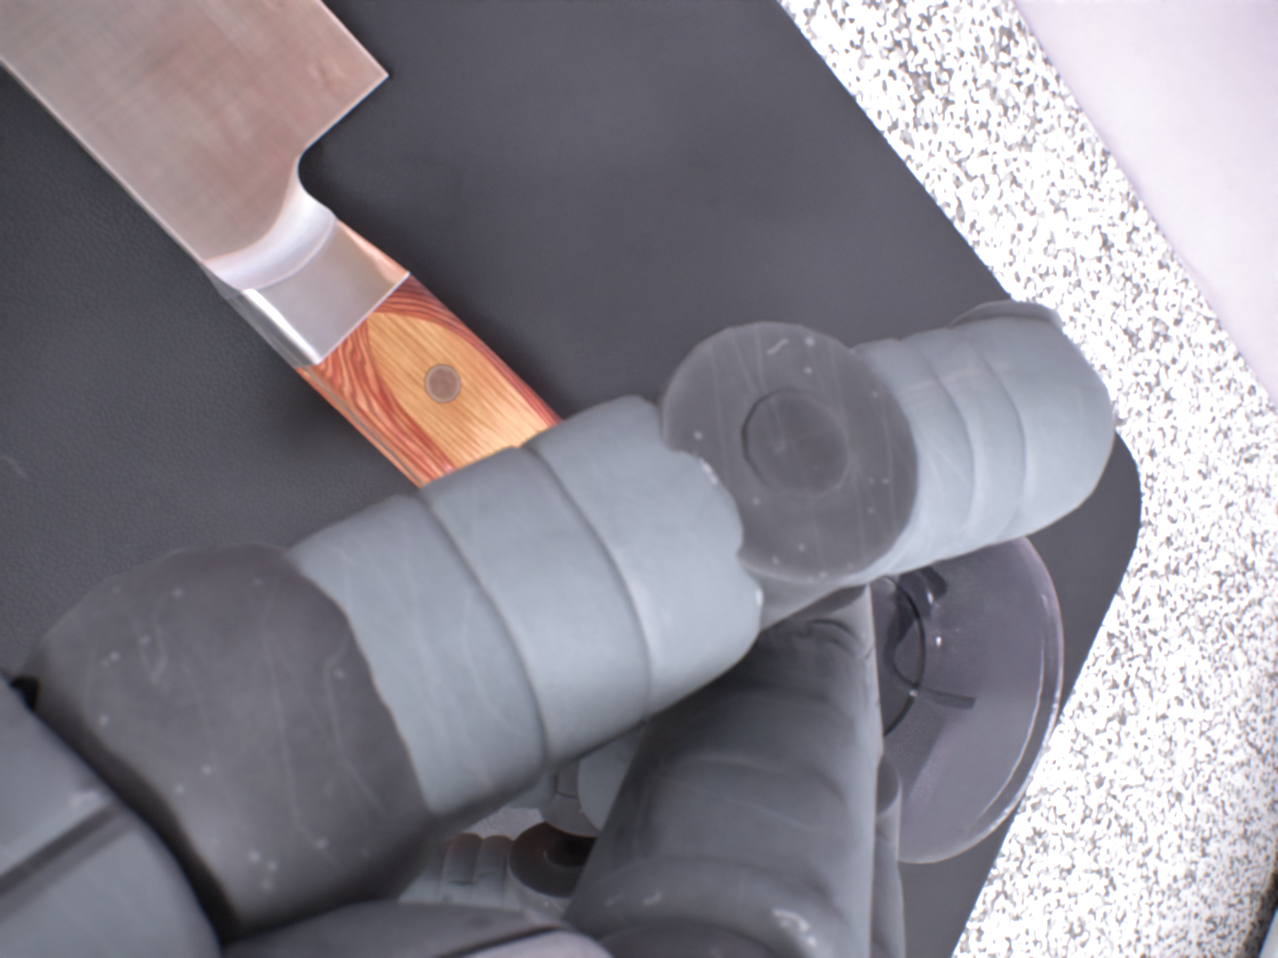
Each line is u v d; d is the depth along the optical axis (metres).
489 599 0.054
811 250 0.240
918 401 0.068
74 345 0.162
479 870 0.116
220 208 0.162
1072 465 0.072
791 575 0.060
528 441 0.062
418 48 0.188
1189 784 0.350
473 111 0.194
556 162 0.204
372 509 0.057
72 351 0.162
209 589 0.050
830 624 0.082
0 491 0.158
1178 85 0.277
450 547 0.055
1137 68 0.279
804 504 0.062
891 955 0.080
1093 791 0.321
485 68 0.195
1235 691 0.361
